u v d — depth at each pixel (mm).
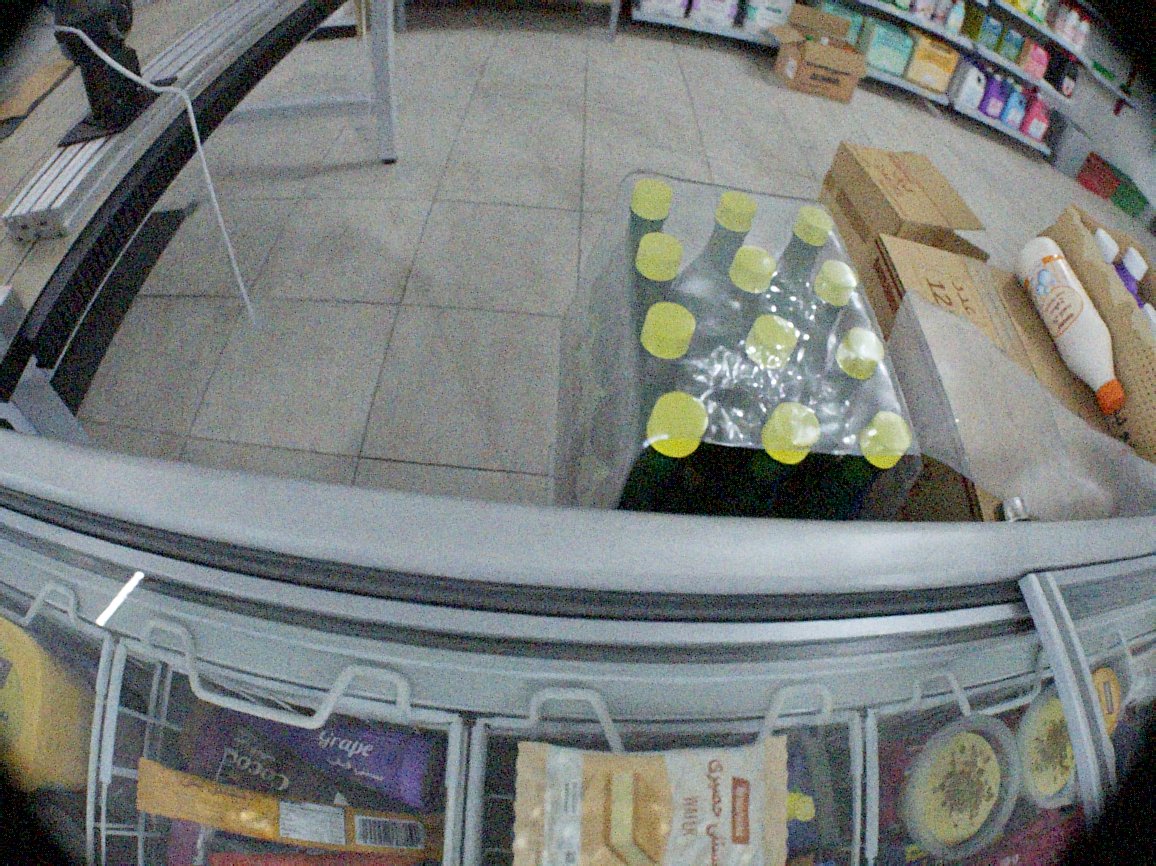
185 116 566
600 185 1709
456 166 1708
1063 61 2041
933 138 2385
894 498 607
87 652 483
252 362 1246
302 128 1814
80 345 1219
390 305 1372
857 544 291
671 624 274
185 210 1534
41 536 247
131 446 1090
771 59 2576
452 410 1228
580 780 249
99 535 260
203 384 1200
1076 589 295
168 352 1239
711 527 293
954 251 1417
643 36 2516
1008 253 1886
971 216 1410
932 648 289
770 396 508
